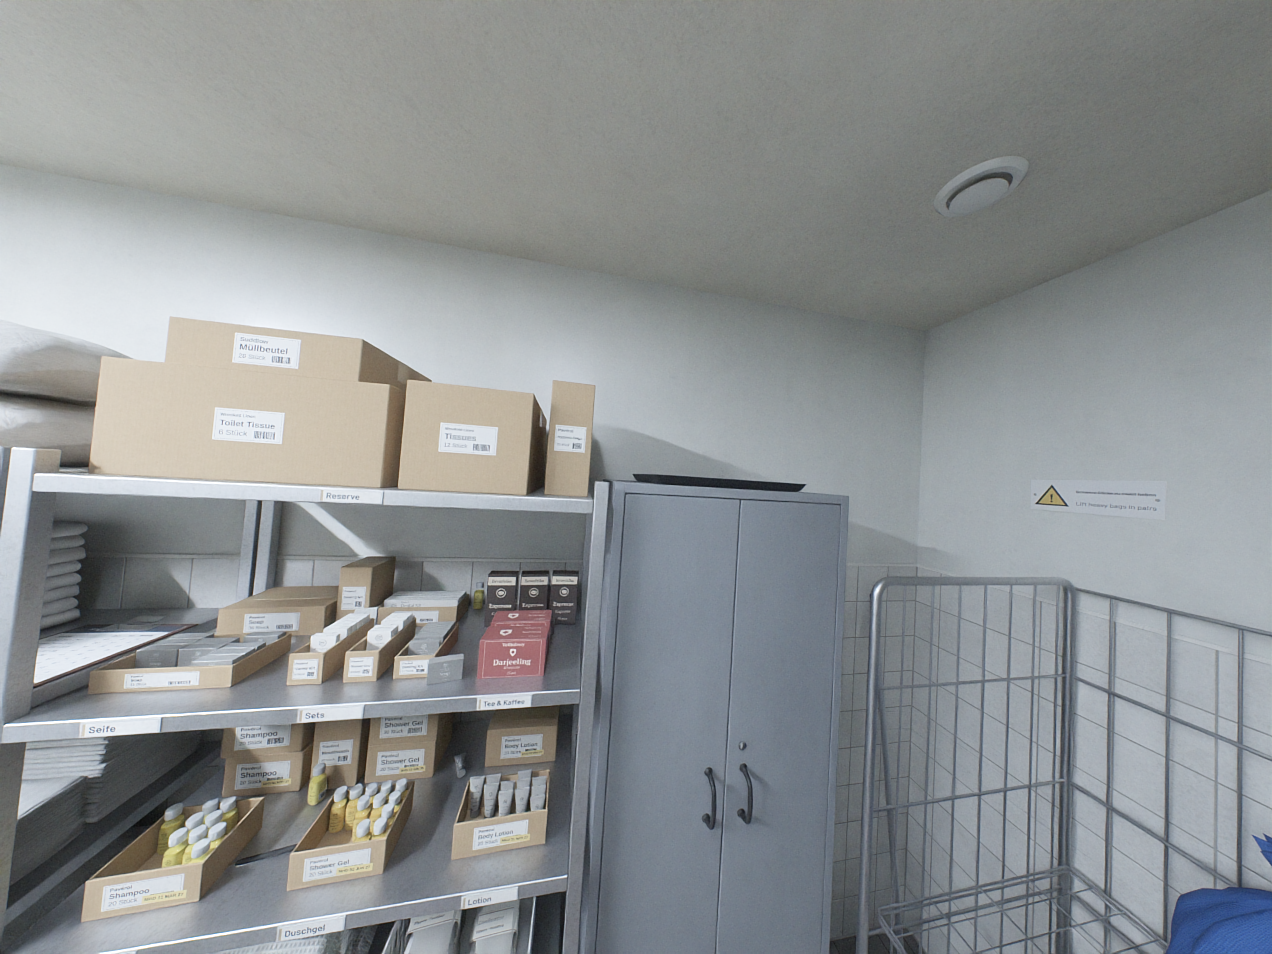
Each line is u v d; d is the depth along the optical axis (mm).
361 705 620
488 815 770
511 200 910
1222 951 545
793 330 1361
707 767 813
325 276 1040
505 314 1143
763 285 1226
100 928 572
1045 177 751
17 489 534
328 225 1044
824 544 889
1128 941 840
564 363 1179
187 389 614
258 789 812
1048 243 942
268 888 639
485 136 738
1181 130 641
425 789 852
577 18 537
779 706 854
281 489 603
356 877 662
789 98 629
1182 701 811
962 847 1225
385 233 1075
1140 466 895
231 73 646
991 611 1189
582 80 621
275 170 862
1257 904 558
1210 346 807
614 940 762
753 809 835
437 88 650
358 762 853
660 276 1211
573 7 525
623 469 1213
